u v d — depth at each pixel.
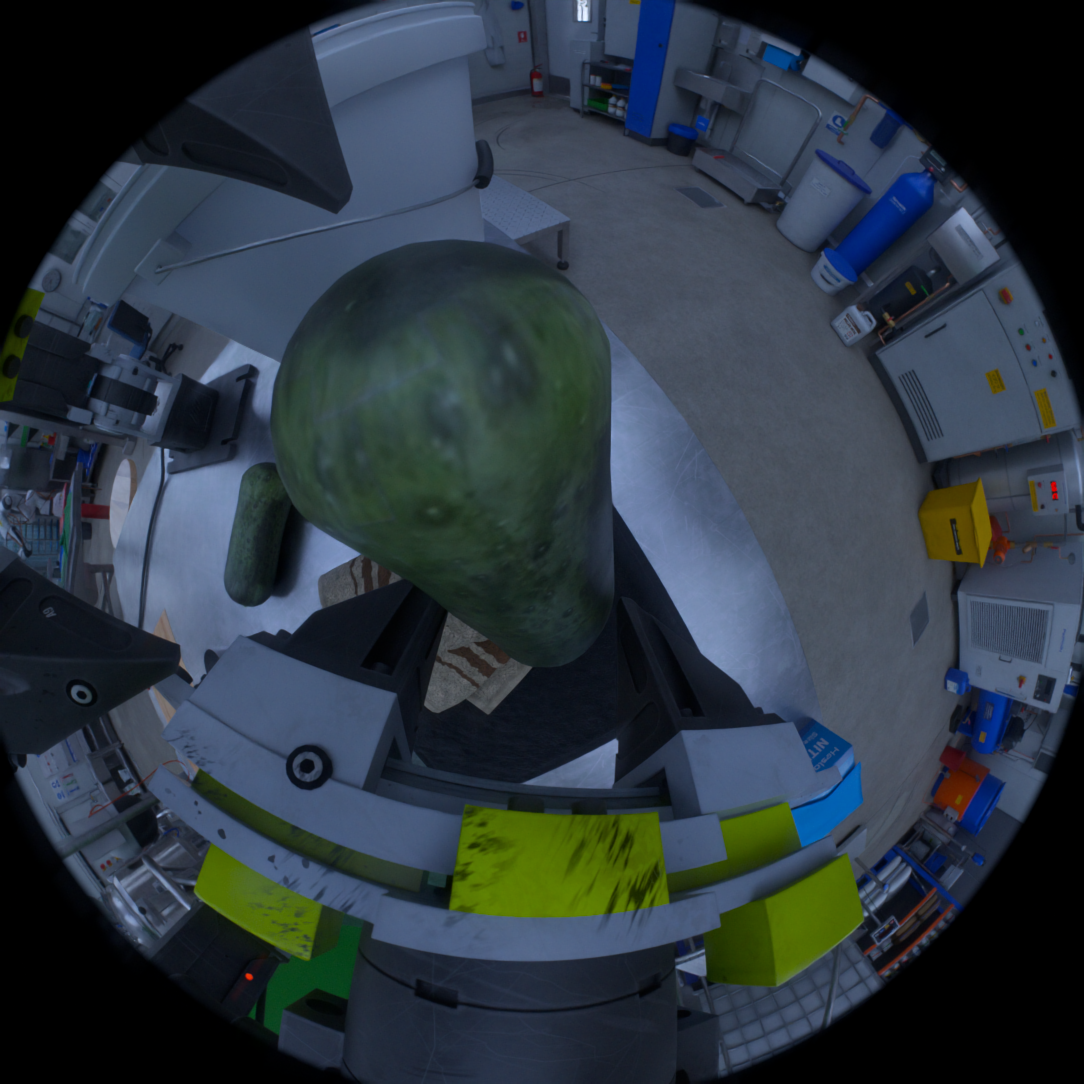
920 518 0.995
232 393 0.251
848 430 1.064
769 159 0.719
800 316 1.078
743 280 1.103
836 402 1.069
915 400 0.828
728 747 0.054
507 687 0.229
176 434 0.204
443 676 0.220
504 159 1.200
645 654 0.085
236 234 0.059
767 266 1.087
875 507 1.050
